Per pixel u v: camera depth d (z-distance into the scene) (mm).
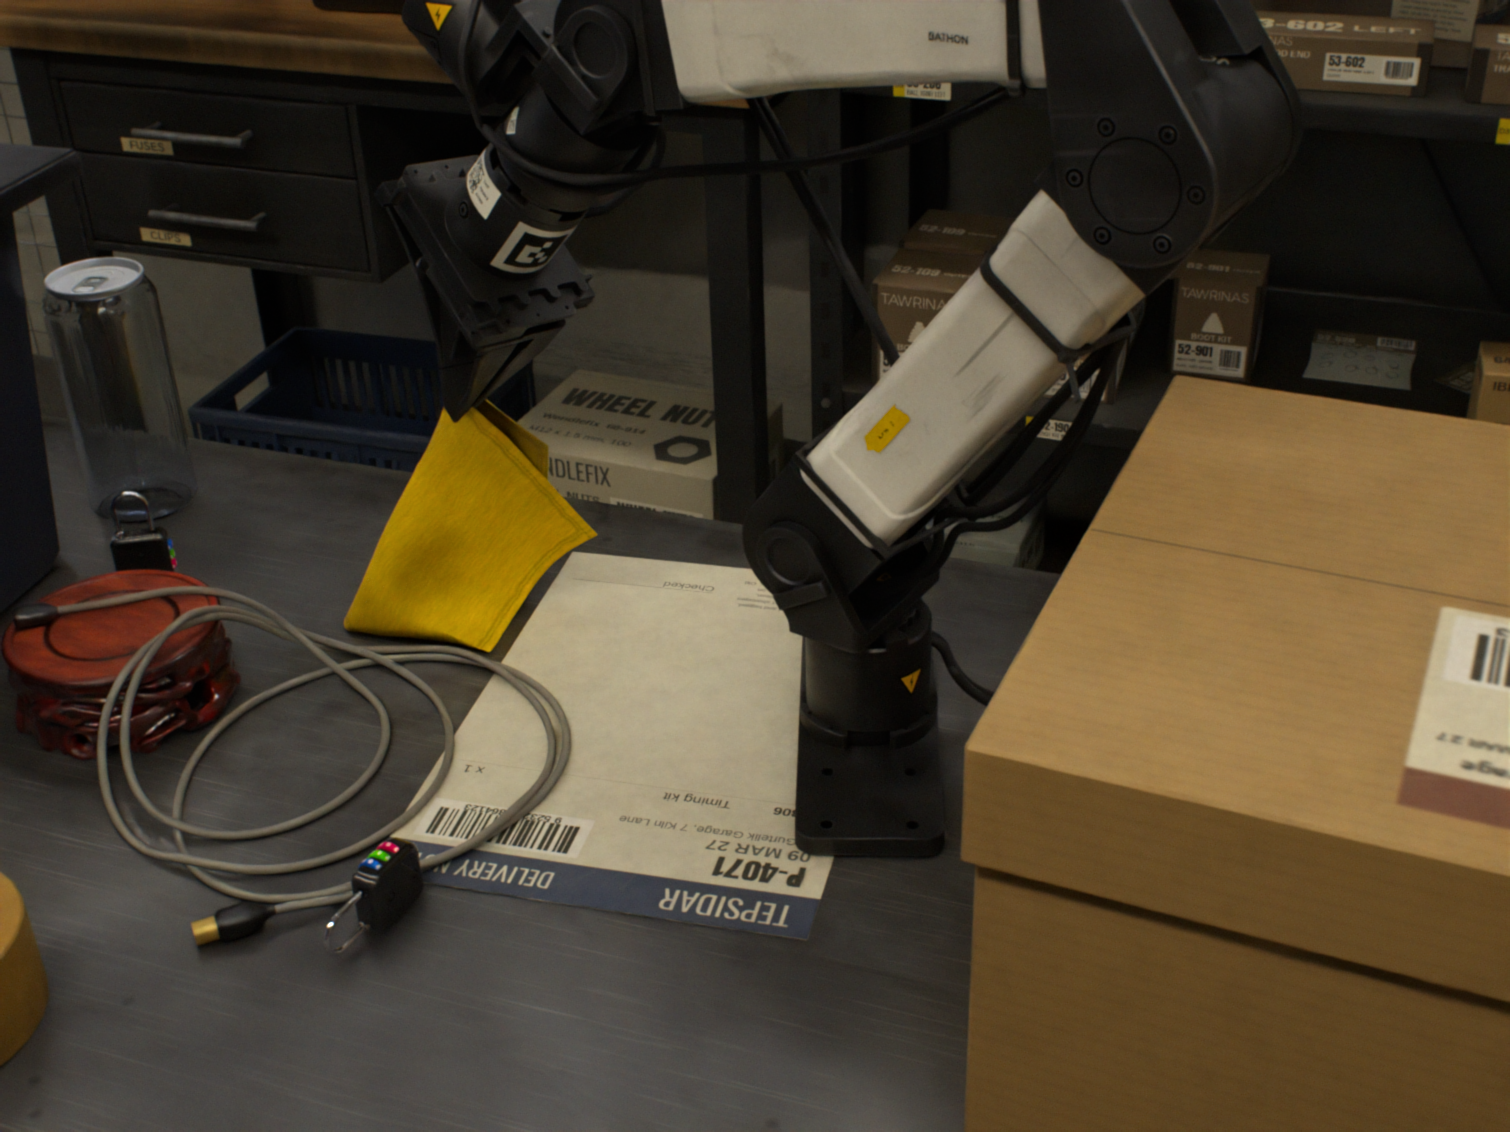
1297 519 716
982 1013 659
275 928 824
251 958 808
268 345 2919
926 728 911
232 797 906
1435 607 659
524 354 947
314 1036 766
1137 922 609
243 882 851
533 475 1008
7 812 901
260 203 2285
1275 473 748
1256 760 586
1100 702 615
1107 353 785
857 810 864
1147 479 747
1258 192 712
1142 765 586
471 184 887
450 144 2392
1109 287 708
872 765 893
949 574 1066
